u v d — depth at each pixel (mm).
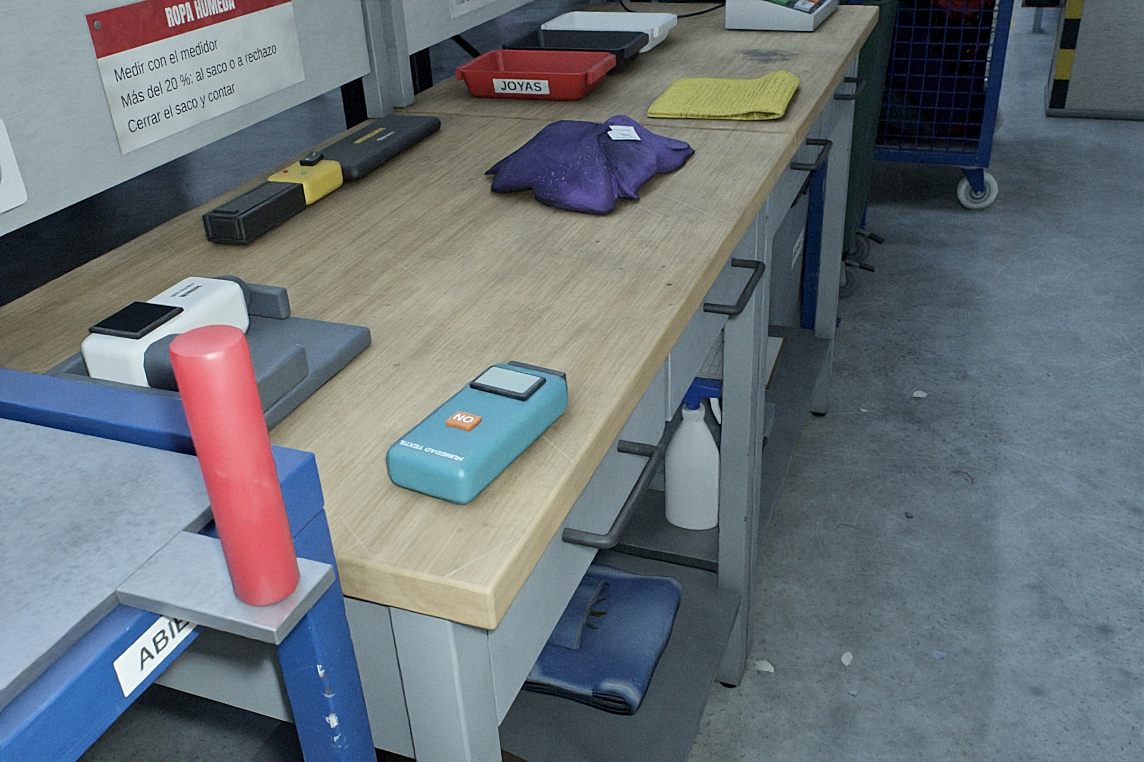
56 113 888
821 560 1887
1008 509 1993
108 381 663
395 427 674
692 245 925
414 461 592
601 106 1365
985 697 1586
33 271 3317
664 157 1099
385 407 697
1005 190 3553
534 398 644
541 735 1307
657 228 966
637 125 1153
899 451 2185
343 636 557
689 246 923
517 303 834
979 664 1646
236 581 389
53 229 3660
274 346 750
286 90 1176
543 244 944
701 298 881
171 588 406
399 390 717
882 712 1569
